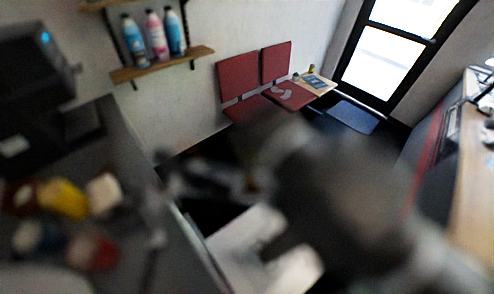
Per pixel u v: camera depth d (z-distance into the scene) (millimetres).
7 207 384
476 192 456
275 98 1640
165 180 361
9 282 190
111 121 718
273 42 1541
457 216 411
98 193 434
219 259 741
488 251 344
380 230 131
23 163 478
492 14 1086
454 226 397
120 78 783
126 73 817
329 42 2230
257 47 1453
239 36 1262
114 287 338
